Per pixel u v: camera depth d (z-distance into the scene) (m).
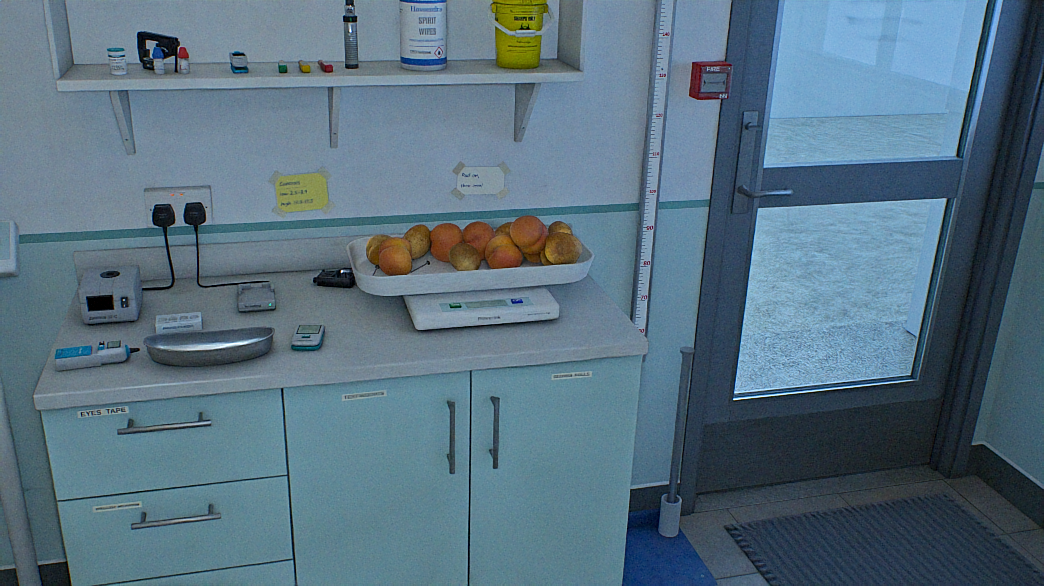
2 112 2.087
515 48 2.166
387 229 2.408
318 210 2.345
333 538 2.061
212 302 2.165
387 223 2.402
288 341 1.990
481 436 2.060
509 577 2.222
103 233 2.237
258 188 2.288
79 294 1.996
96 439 1.843
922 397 3.169
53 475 1.848
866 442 3.180
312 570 2.078
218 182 2.260
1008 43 2.748
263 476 1.963
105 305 2.017
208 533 1.980
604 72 2.398
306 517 2.025
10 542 2.344
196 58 2.146
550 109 2.399
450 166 2.388
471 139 2.376
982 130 2.837
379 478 2.035
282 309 2.140
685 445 2.888
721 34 2.439
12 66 2.059
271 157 2.269
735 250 2.776
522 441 2.091
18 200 2.163
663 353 2.756
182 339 1.914
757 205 2.737
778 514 3.013
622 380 2.098
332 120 2.176
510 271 2.111
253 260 2.318
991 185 2.920
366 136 2.307
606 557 2.273
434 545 2.135
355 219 2.377
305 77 2.025
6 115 2.091
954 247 2.972
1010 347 3.066
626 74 2.415
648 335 2.721
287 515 2.012
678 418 2.750
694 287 2.700
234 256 2.302
